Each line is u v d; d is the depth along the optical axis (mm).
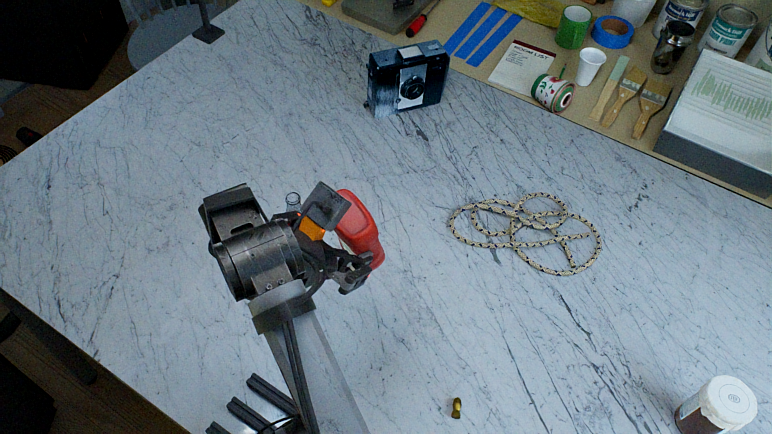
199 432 940
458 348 1045
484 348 1047
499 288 1123
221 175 1261
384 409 974
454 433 956
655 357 1051
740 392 887
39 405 1600
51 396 1774
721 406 873
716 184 1414
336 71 1481
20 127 2429
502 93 1458
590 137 1378
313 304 549
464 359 1033
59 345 1589
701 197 1282
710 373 1037
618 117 1537
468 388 1002
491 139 1360
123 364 1001
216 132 1336
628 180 1302
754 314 1113
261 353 1024
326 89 1439
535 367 1030
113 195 1216
